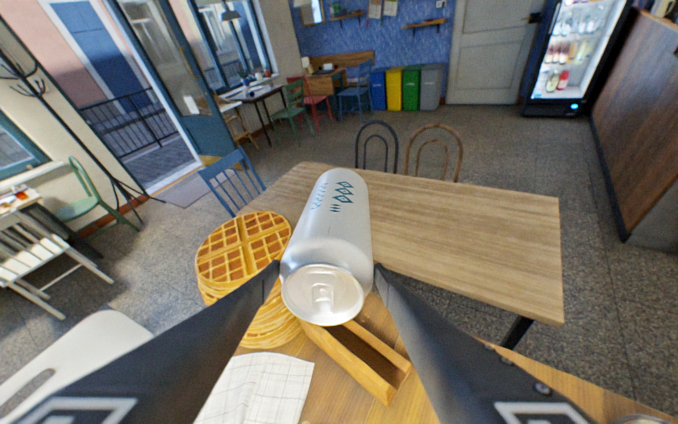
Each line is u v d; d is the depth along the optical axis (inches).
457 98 156.64
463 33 135.94
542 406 2.11
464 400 2.28
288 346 19.80
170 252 93.10
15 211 62.70
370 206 46.62
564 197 80.94
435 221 40.77
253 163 142.14
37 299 71.69
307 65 164.43
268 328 17.59
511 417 1.99
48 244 77.66
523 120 127.15
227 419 16.63
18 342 72.93
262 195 56.18
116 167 115.22
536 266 31.64
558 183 86.54
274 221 18.12
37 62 81.33
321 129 165.74
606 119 95.01
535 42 125.28
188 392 2.42
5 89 85.18
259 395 17.35
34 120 91.97
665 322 49.91
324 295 6.20
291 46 185.13
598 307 54.08
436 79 145.06
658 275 57.14
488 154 108.20
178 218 110.43
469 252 34.98
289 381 17.76
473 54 139.42
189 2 128.86
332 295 6.14
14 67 78.93
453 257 34.79
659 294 54.04
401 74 154.31
